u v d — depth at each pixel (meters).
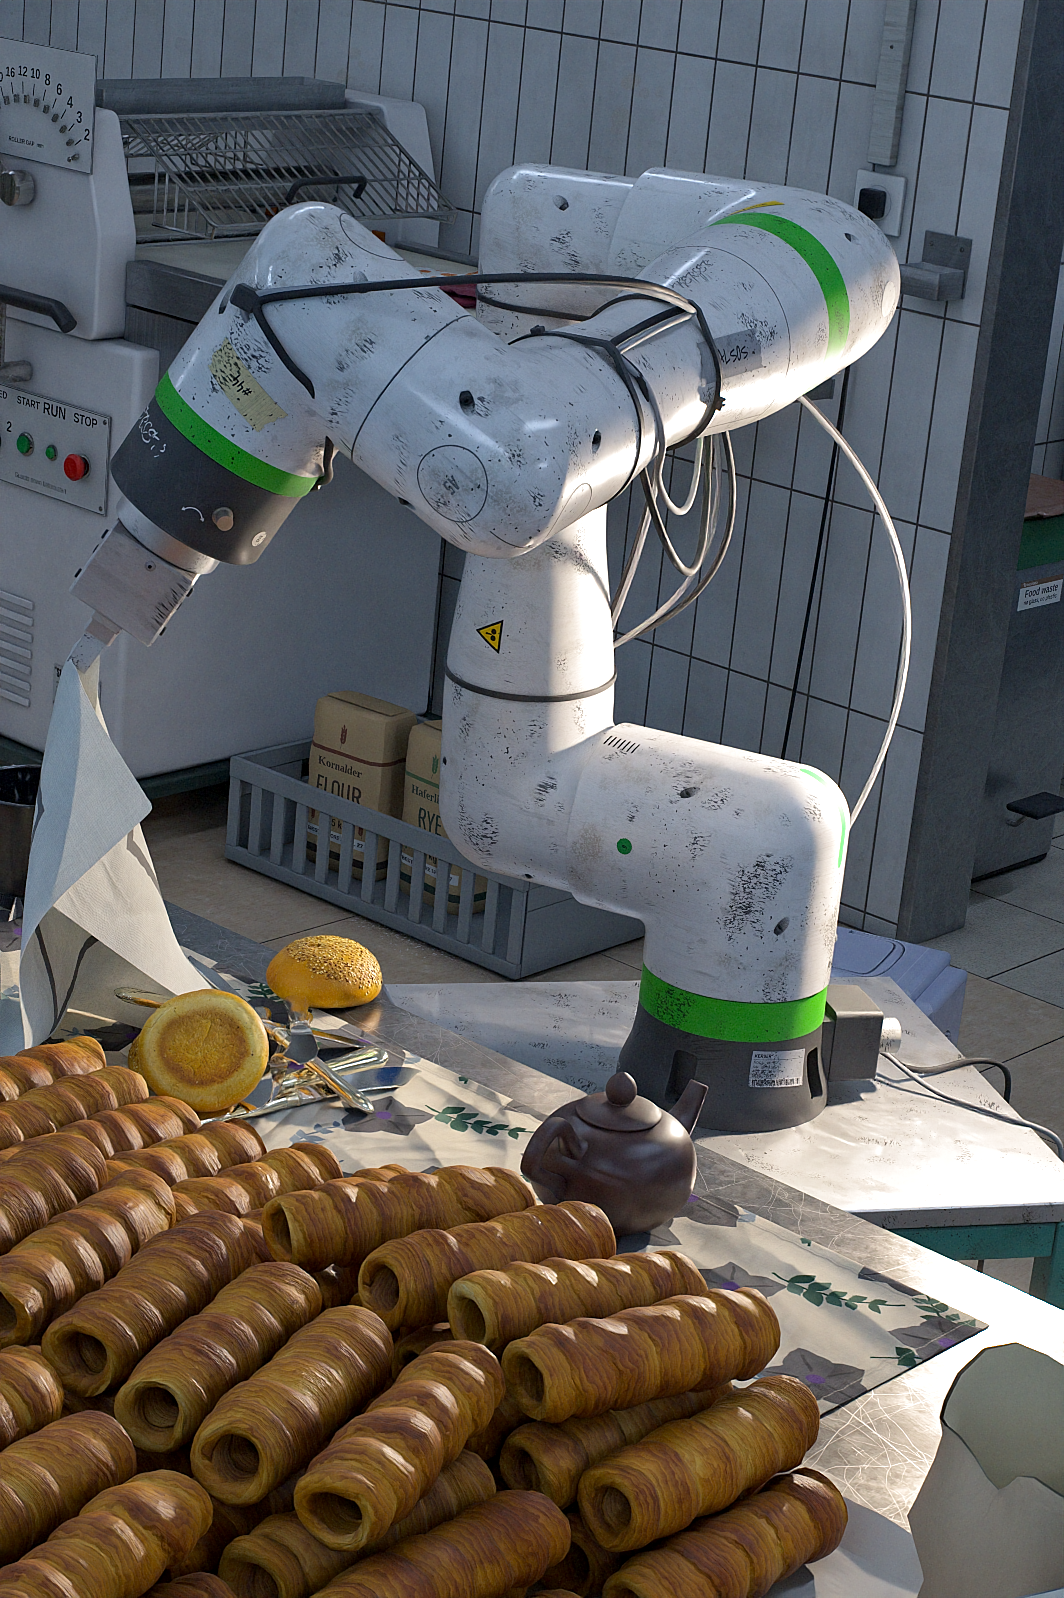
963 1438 1.175
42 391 4.574
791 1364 1.603
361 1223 1.461
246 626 4.732
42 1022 1.804
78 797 1.745
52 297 4.495
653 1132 1.709
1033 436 4.449
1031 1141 2.201
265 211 5.041
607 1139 1.698
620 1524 1.348
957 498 4.384
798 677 4.612
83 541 4.571
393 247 4.847
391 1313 1.411
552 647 2.156
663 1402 1.405
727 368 1.820
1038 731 4.887
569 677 2.167
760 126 4.504
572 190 2.051
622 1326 1.365
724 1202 1.779
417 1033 1.974
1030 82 4.188
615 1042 2.304
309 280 1.645
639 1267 1.427
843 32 4.374
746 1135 2.167
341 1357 1.319
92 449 4.512
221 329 1.669
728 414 1.850
